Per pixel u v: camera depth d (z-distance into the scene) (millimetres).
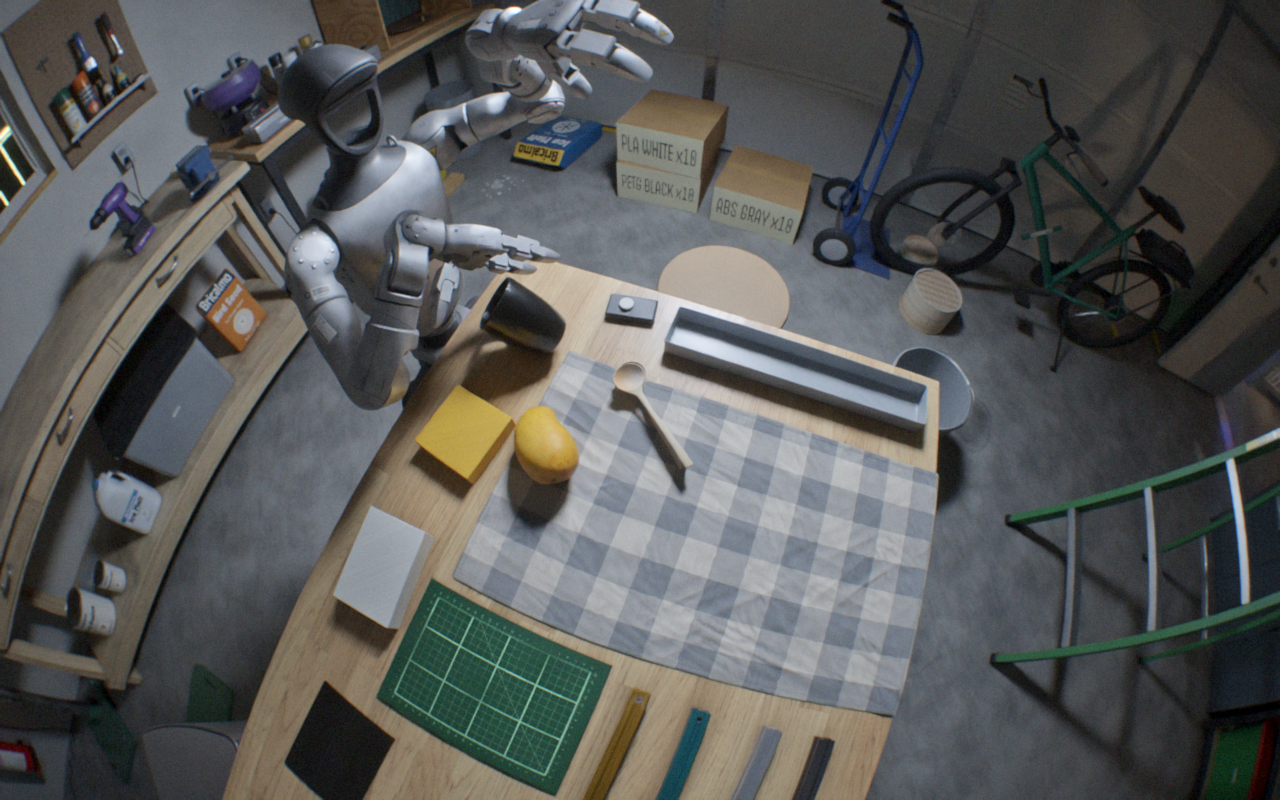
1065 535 1255
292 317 1515
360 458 1431
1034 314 1899
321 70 350
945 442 1509
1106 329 1871
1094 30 1054
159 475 1072
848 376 643
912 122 1914
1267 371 1417
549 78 458
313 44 1318
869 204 2299
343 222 483
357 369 460
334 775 303
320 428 1484
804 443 584
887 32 1610
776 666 426
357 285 566
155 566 907
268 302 1561
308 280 445
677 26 1976
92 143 668
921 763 871
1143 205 1480
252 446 1412
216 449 1221
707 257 1153
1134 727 701
